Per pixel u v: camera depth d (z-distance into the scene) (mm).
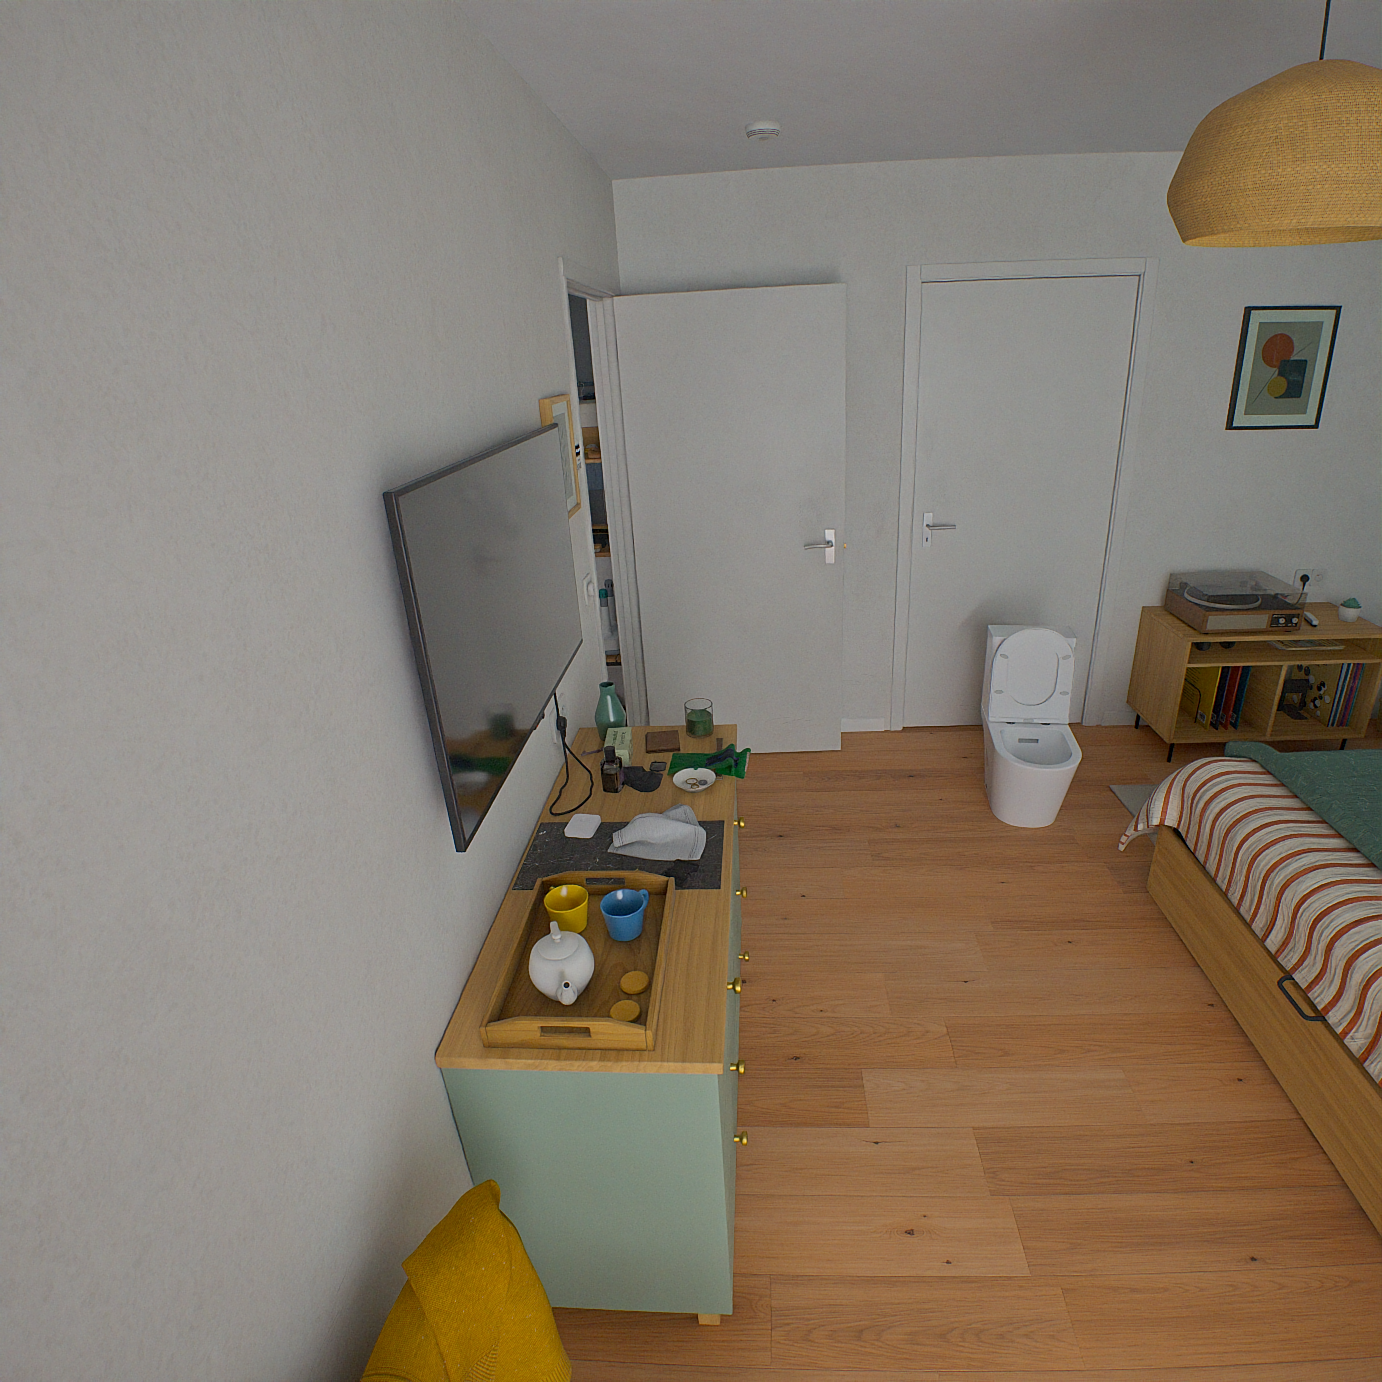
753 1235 1773
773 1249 1740
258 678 858
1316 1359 1434
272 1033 858
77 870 611
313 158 969
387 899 1145
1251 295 3166
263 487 872
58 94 586
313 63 963
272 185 883
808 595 3577
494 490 1435
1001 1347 1521
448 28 1416
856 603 3814
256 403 859
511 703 1507
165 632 718
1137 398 3351
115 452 659
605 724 2242
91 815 628
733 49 1803
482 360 1603
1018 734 3254
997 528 3639
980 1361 1501
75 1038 599
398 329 1217
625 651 3761
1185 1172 1826
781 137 2640
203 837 762
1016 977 2456
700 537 3487
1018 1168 1876
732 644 3681
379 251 1153
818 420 3277
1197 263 3136
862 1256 1713
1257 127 1102
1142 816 2671
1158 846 2661
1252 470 3444
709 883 1653
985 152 2968
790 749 3888
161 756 710
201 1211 727
